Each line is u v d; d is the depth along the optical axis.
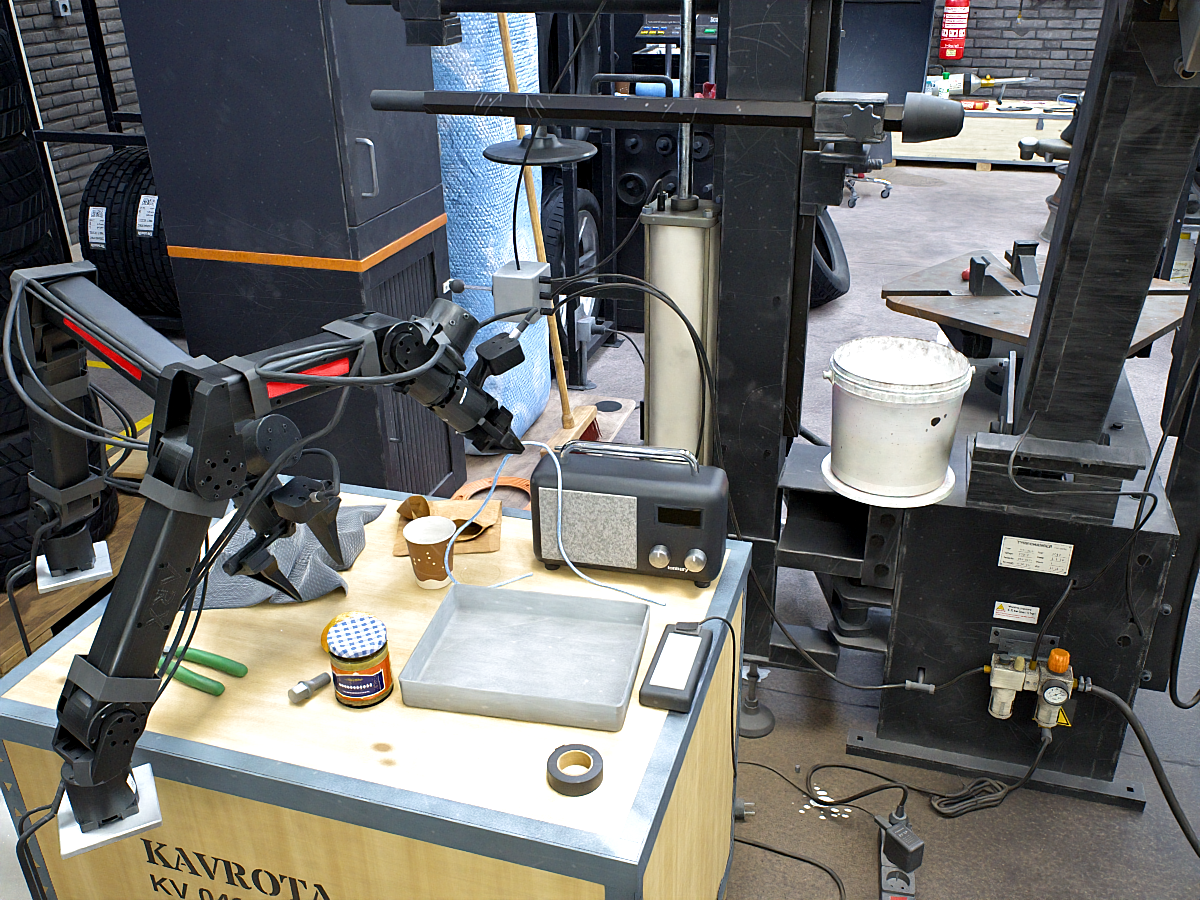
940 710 2.078
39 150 4.119
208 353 2.462
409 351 1.179
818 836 1.959
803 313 1.840
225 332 2.421
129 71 5.910
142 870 1.280
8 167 2.225
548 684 1.249
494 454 3.060
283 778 1.123
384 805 1.087
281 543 1.478
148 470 1.040
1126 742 2.167
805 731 2.211
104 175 4.125
